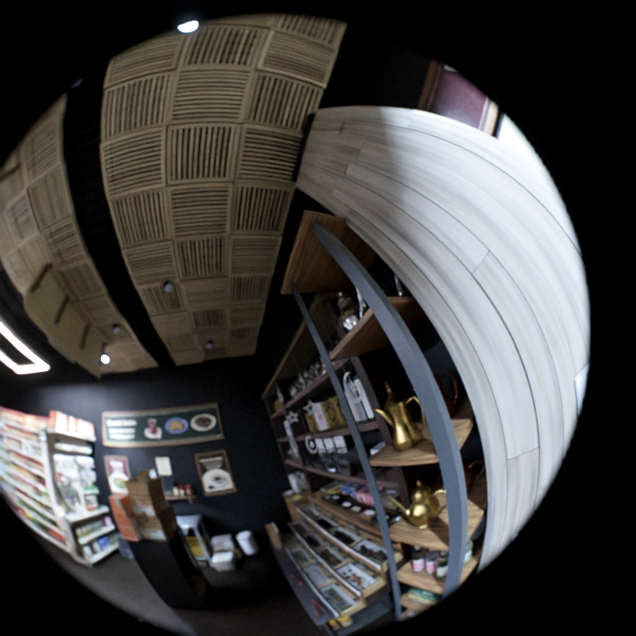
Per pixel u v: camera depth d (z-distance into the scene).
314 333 0.843
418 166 0.295
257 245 1.608
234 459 2.370
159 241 1.240
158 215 1.051
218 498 1.936
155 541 0.579
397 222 0.474
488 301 0.239
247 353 3.405
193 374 3.022
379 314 0.470
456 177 0.198
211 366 3.183
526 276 0.107
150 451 2.088
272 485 2.217
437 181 0.264
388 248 0.543
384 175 0.448
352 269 0.546
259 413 2.885
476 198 0.174
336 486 1.395
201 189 1.000
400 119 0.227
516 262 0.128
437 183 0.268
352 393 1.001
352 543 0.548
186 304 1.935
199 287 1.807
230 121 0.616
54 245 0.662
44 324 0.748
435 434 0.286
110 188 0.667
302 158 0.870
